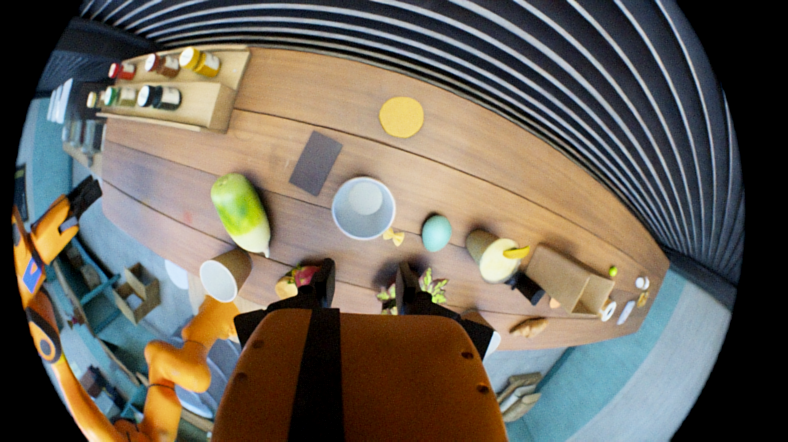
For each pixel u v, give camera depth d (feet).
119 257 4.744
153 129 1.279
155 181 1.403
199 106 1.075
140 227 1.500
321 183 1.468
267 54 1.233
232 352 4.337
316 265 1.633
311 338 0.247
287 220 1.542
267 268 1.630
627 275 1.912
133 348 3.937
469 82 1.766
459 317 0.385
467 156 1.471
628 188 1.831
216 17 1.132
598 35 0.452
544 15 0.576
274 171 1.452
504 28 0.850
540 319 1.846
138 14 0.551
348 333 0.274
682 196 0.763
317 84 1.320
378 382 0.194
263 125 1.369
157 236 1.533
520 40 0.883
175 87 1.011
